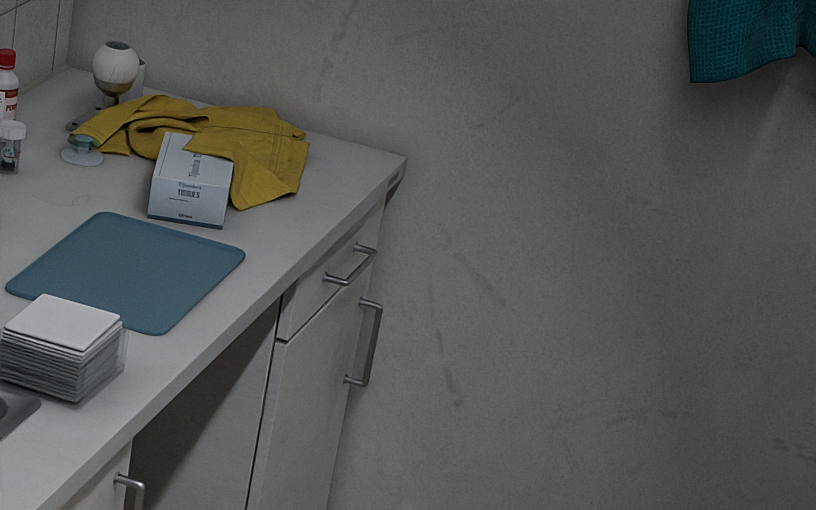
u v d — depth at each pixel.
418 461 3.464
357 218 3.077
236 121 3.214
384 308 3.378
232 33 3.293
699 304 3.172
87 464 2.346
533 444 3.370
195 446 3.144
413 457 3.464
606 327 3.244
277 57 3.280
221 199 2.900
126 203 2.961
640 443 3.298
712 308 3.166
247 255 2.859
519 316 3.293
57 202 2.936
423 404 3.419
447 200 3.263
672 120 3.078
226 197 2.897
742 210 3.090
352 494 3.537
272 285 2.788
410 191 3.282
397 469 3.485
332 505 3.561
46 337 2.420
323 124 3.294
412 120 3.234
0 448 2.341
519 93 3.152
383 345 3.405
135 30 3.356
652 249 3.166
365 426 3.476
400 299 3.361
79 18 3.386
